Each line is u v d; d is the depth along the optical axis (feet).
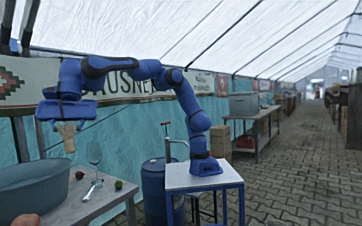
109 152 6.155
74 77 2.449
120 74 6.072
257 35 9.554
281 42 13.048
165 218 5.263
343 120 14.642
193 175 3.807
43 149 4.408
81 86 2.518
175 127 8.952
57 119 2.283
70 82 2.376
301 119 23.132
